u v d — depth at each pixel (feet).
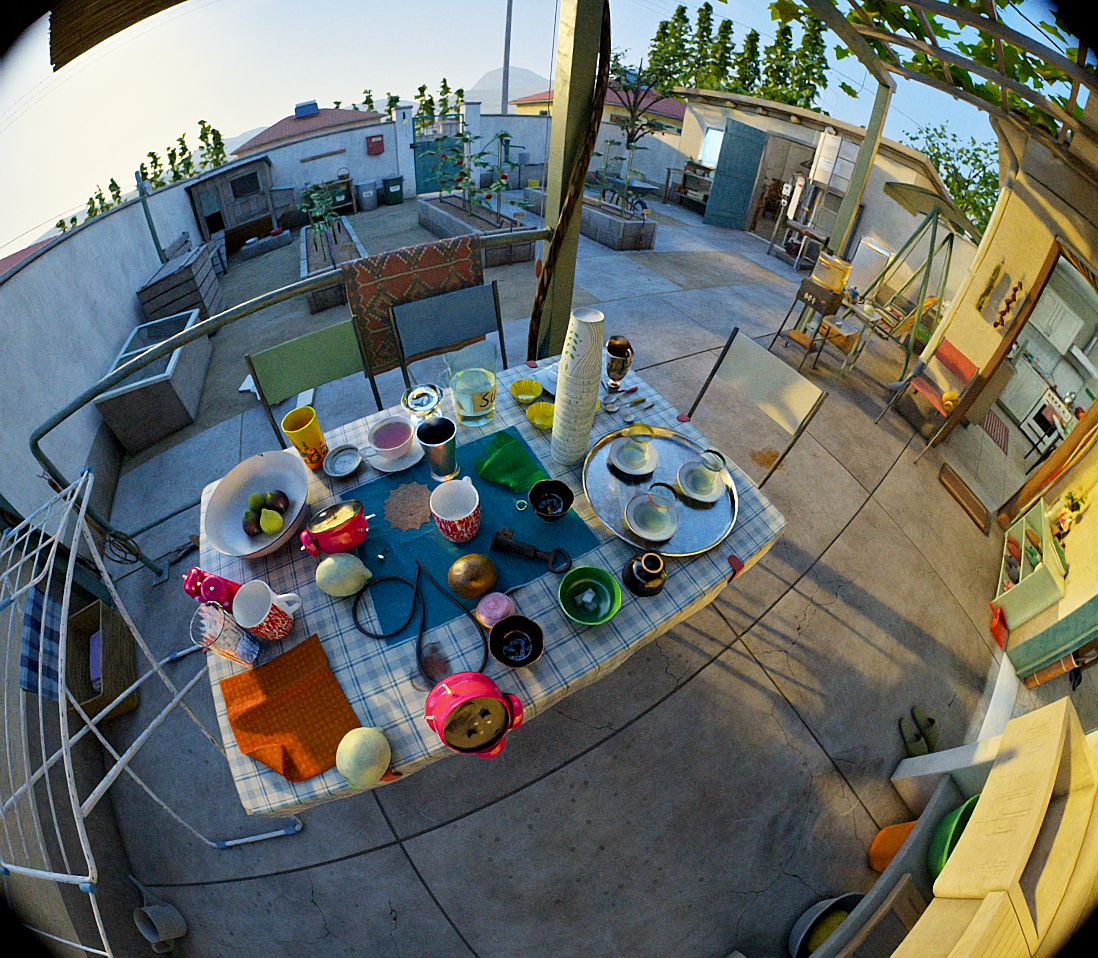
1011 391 9.757
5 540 1.057
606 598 2.081
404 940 1.856
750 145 14.625
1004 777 1.120
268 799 1.192
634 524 2.383
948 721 3.196
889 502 5.990
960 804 1.685
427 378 7.136
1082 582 2.293
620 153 22.817
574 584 2.115
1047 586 3.111
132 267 5.873
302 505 2.068
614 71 14.120
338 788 1.330
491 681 1.617
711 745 3.512
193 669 3.331
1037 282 3.135
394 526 2.309
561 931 2.124
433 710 1.444
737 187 16.764
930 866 1.284
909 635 4.232
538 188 15.934
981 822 0.972
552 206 3.930
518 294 9.682
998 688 3.276
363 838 2.599
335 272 3.209
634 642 1.972
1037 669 2.839
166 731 2.680
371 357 4.087
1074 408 6.888
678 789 3.202
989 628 4.097
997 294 4.300
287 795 1.237
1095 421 2.601
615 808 3.083
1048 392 7.687
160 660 3.246
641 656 4.206
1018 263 3.419
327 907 1.929
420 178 18.241
